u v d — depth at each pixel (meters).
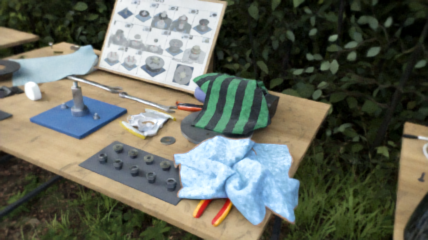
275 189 0.678
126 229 1.557
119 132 0.921
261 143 0.889
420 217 0.566
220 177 0.655
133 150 0.817
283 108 1.085
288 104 1.112
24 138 0.880
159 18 1.211
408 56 1.681
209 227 0.638
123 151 0.836
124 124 0.938
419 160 0.859
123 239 1.553
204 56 1.126
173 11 1.192
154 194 0.705
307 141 0.916
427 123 1.455
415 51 1.413
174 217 0.656
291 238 1.574
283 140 0.916
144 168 0.780
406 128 1.000
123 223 1.645
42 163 0.796
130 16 1.260
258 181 0.657
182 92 1.163
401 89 1.490
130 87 1.183
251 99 0.931
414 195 0.742
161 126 0.945
